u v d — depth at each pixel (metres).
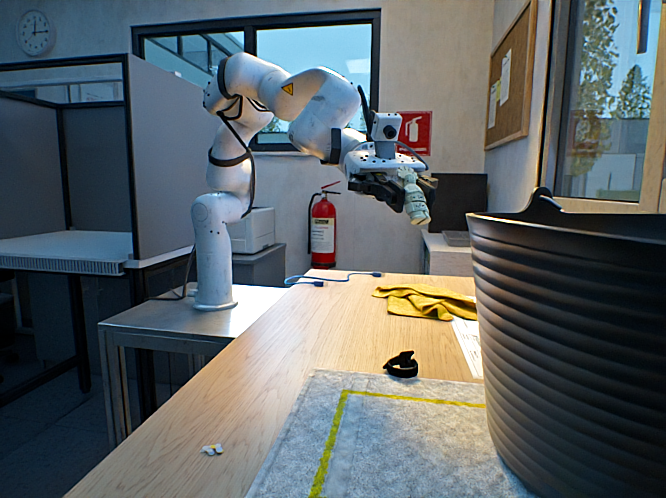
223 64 0.809
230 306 1.081
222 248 1.057
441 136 2.204
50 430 1.718
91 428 1.744
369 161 0.533
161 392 2.068
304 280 1.060
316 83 0.720
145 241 1.230
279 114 0.780
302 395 0.472
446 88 2.159
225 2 2.296
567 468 0.277
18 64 1.186
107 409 0.984
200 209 1.018
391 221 2.331
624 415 0.238
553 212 0.484
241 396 0.475
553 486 0.292
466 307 0.820
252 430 0.409
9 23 2.570
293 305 0.839
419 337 0.670
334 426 0.412
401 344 0.639
